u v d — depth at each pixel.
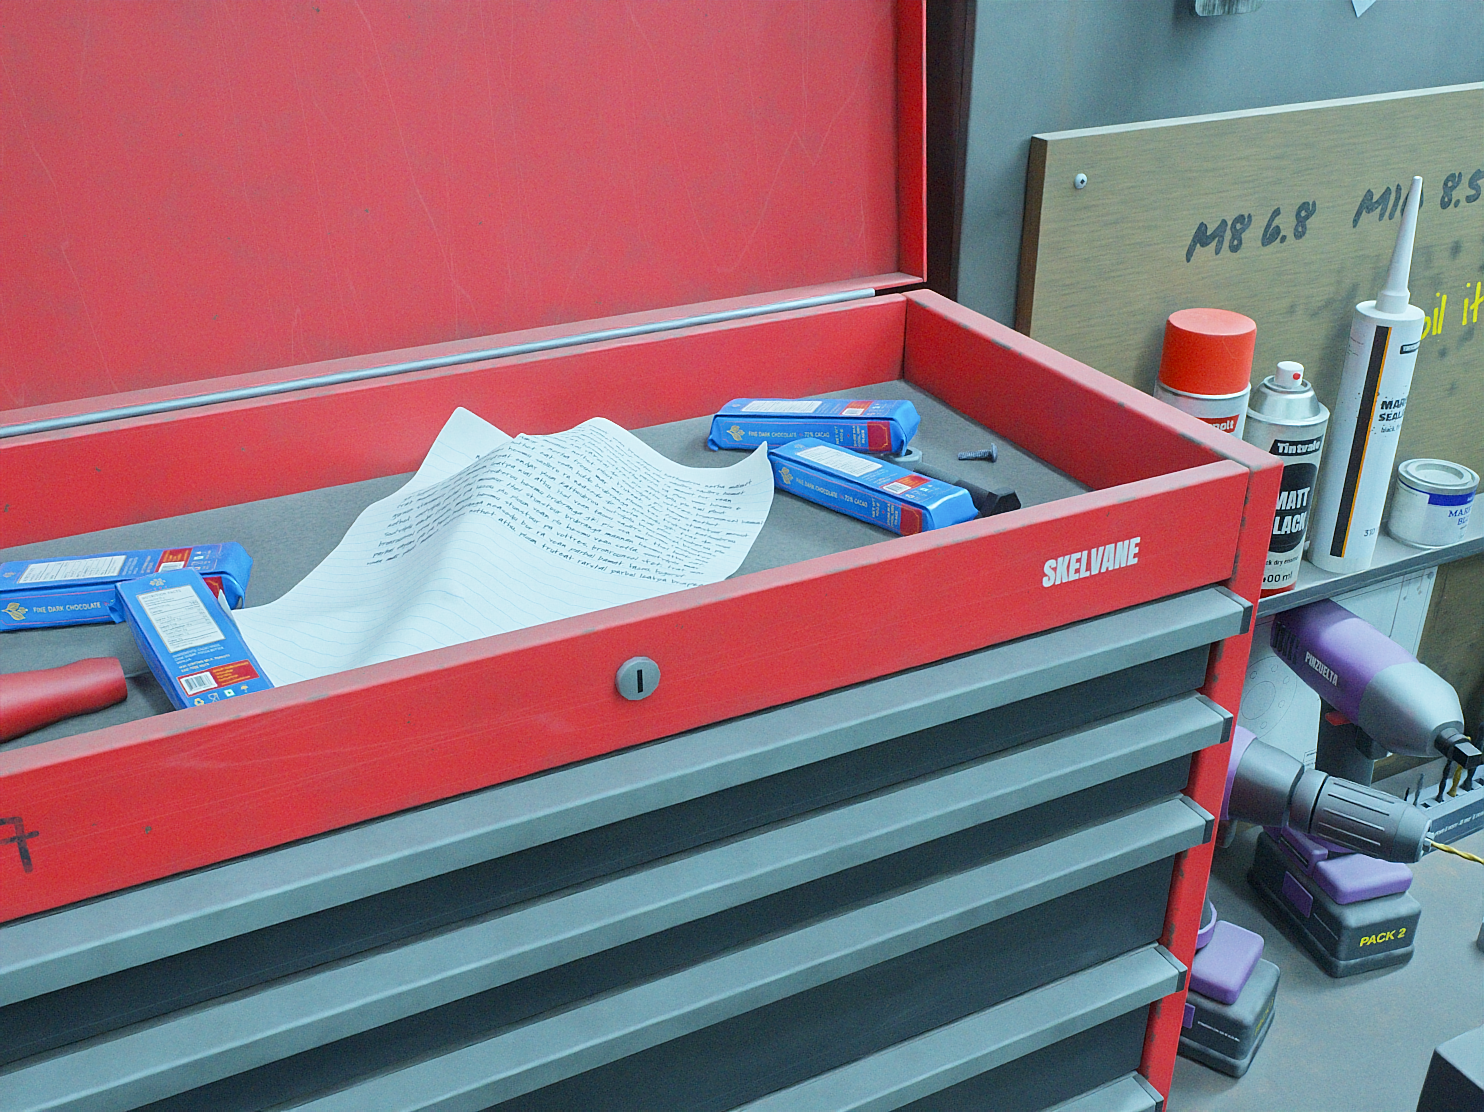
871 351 0.908
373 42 0.758
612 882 0.604
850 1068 0.725
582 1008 0.625
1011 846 0.710
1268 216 1.063
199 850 0.509
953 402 0.883
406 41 0.765
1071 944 0.765
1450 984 1.195
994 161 0.959
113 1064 0.519
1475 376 1.247
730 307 0.870
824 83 0.877
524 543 0.661
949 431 0.849
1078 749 0.686
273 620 0.638
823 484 0.746
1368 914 1.182
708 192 0.867
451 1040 0.601
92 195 0.723
